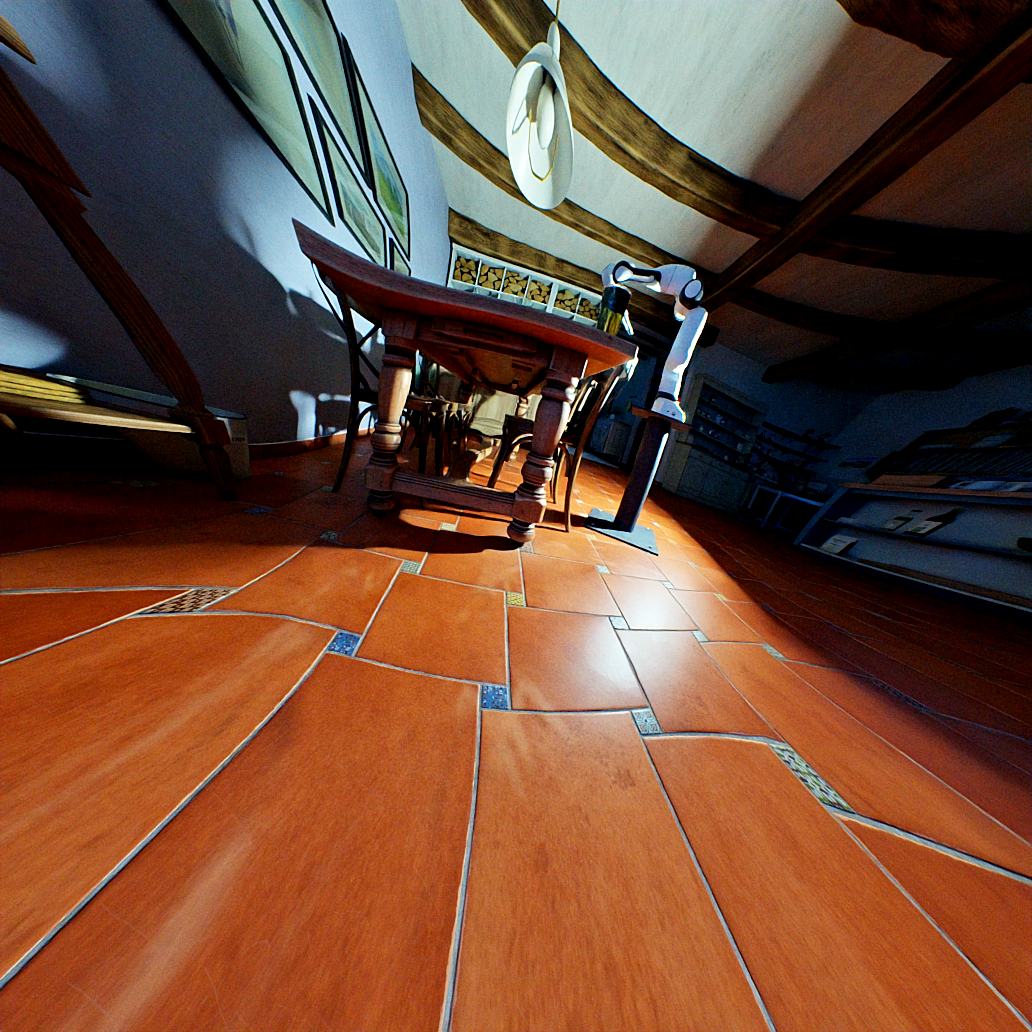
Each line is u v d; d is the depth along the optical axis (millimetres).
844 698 647
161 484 748
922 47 1540
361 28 1557
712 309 2701
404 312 674
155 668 349
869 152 1760
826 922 320
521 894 250
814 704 591
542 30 1624
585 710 448
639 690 513
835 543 2581
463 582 746
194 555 523
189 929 229
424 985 220
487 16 1622
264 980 218
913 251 2228
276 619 429
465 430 2469
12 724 315
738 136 1775
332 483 1102
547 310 3208
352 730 316
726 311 2963
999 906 412
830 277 2463
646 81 1674
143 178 841
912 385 3814
